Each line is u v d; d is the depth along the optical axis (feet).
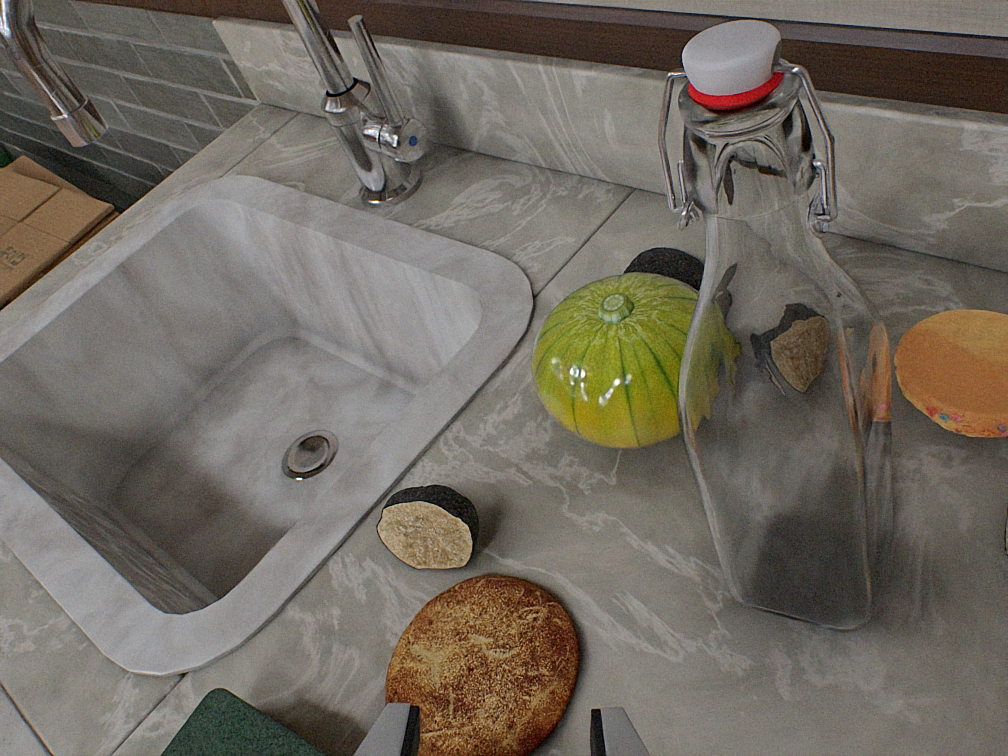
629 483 1.513
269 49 2.670
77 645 1.659
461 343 2.171
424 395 1.791
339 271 2.383
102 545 1.925
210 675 1.521
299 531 1.656
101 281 2.518
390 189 2.304
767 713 1.198
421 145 2.158
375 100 2.179
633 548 1.428
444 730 1.292
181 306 2.691
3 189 4.126
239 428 2.632
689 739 1.208
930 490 1.335
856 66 1.491
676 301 1.428
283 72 2.718
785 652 1.244
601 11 1.780
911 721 1.137
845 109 1.523
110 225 2.742
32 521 1.913
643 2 1.713
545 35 1.917
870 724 1.150
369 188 2.312
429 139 2.456
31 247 3.638
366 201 2.331
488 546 1.518
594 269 1.903
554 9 1.857
